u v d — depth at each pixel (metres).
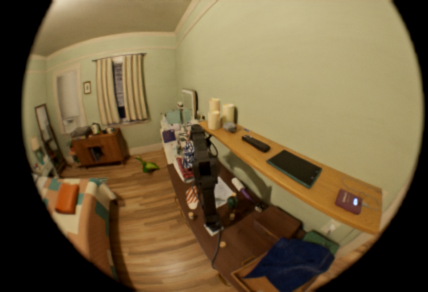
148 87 2.158
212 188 0.383
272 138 0.558
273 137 0.552
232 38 0.702
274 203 0.555
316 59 0.324
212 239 0.367
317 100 0.351
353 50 0.194
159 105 2.371
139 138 2.234
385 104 0.121
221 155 1.062
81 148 1.132
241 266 0.207
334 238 0.162
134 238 0.558
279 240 0.279
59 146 0.858
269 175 0.335
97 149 1.503
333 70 0.278
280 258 0.198
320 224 0.273
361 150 0.201
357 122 0.222
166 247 0.601
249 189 0.758
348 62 0.223
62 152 0.916
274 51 0.473
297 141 0.440
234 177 0.842
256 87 0.608
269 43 0.485
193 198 0.631
